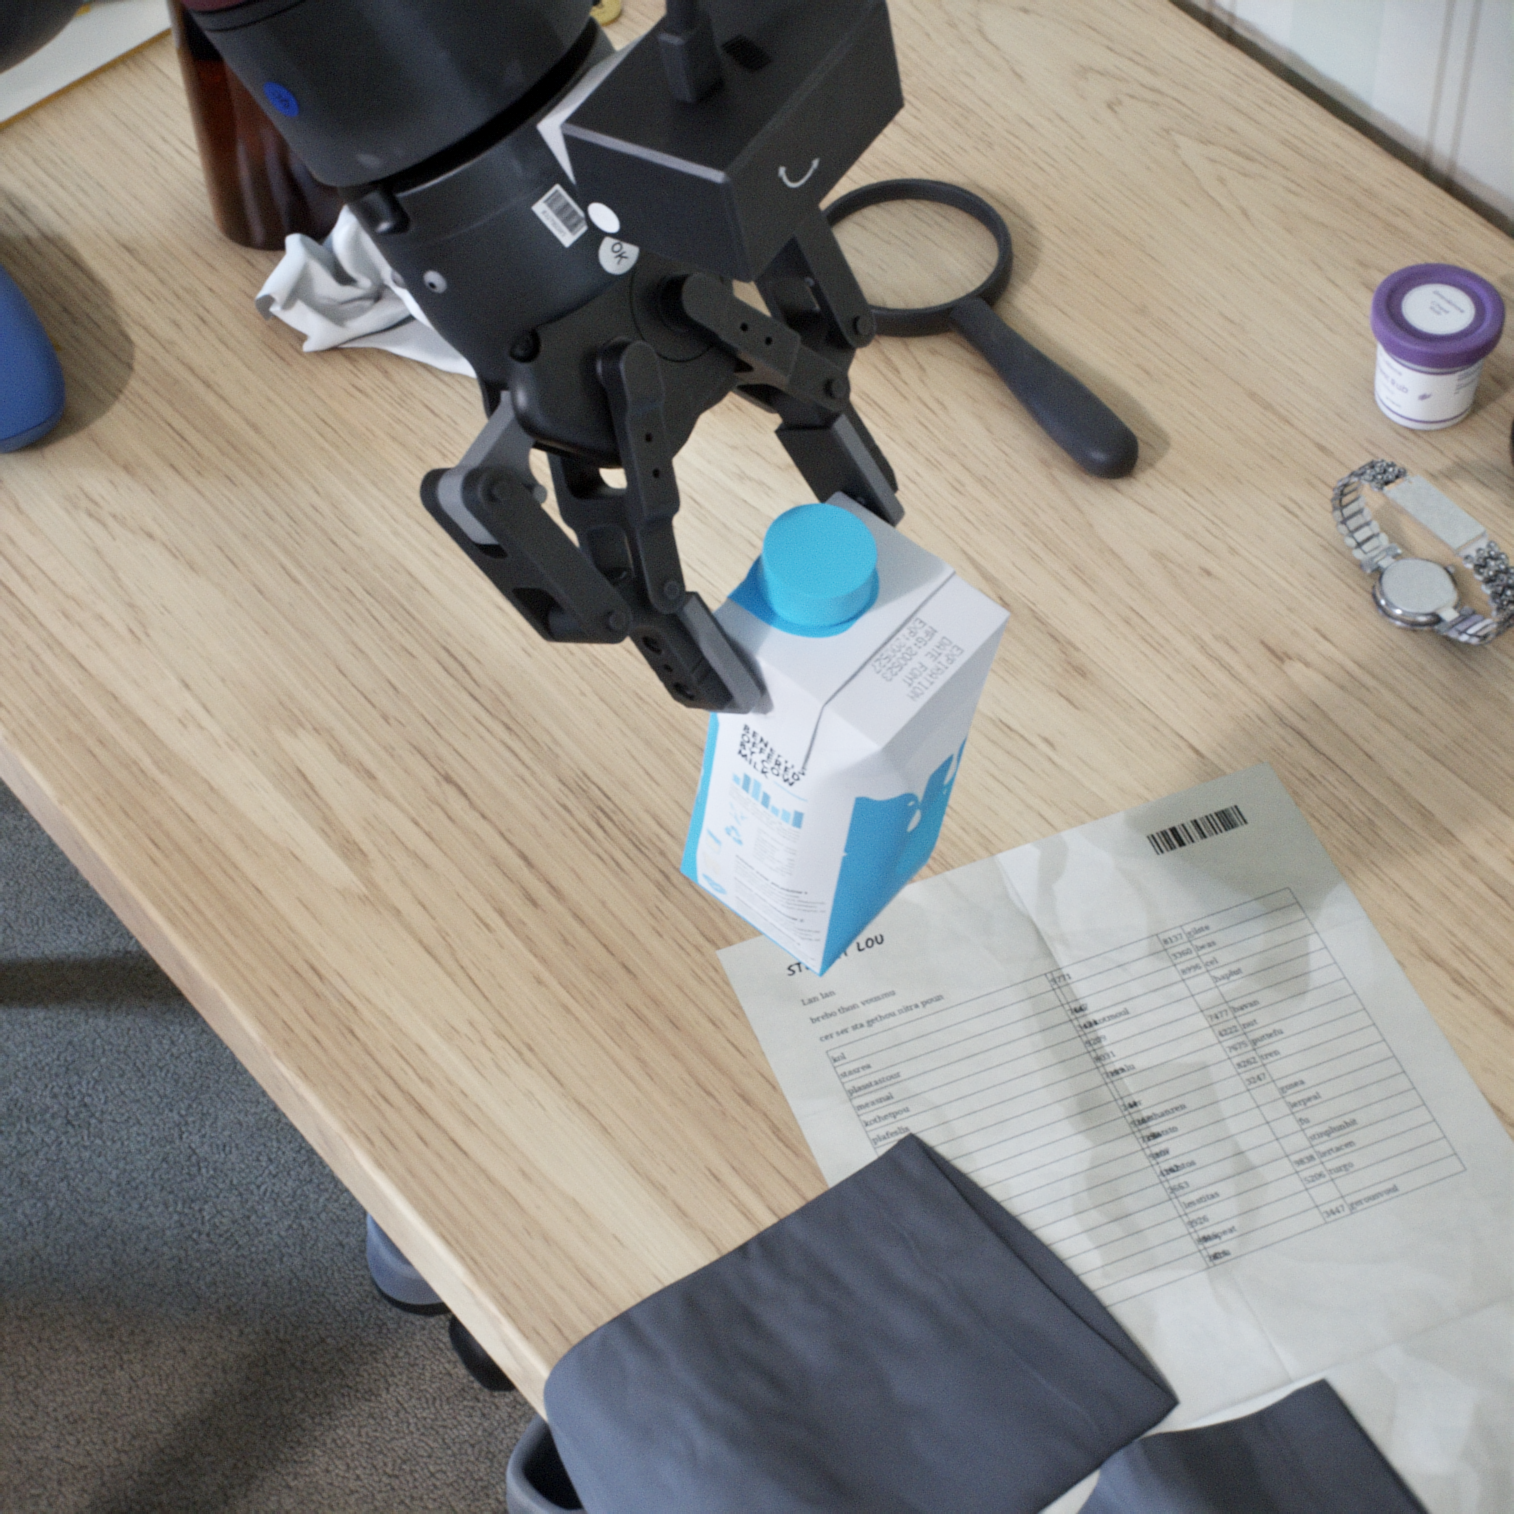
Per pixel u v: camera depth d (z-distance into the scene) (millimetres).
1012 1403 1002
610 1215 1055
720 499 1254
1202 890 1127
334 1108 1085
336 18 733
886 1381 1010
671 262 820
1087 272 1326
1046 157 1371
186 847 1157
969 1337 1018
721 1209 1055
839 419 861
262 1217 1933
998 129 1384
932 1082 1082
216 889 1145
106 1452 1839
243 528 1254
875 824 883
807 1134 1071
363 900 1139
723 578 1228
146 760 1183
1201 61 1407
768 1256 1040
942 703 854
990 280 1304
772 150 705
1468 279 1245
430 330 1312
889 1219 1046
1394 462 1187
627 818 1157
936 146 1378
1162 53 1411
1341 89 1403
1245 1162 1057
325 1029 1105
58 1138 1974
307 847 1155
